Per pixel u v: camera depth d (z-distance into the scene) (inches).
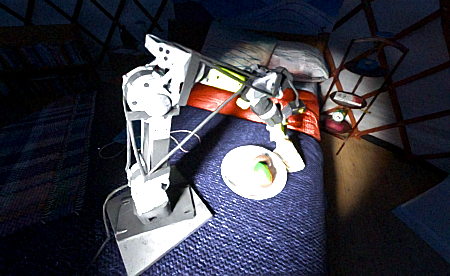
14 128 31.93
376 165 58.95
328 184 53.25
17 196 22.27
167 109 12.10
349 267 38.00
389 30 49.45
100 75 74.95
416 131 55.54
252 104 18.69
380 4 47.87
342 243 41.43
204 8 63.18
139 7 69.74
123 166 26.47
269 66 46.87
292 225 20.52
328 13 51.73
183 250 18.48
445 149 52.42
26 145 28.87
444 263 38.78
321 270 18.42
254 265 17.61
